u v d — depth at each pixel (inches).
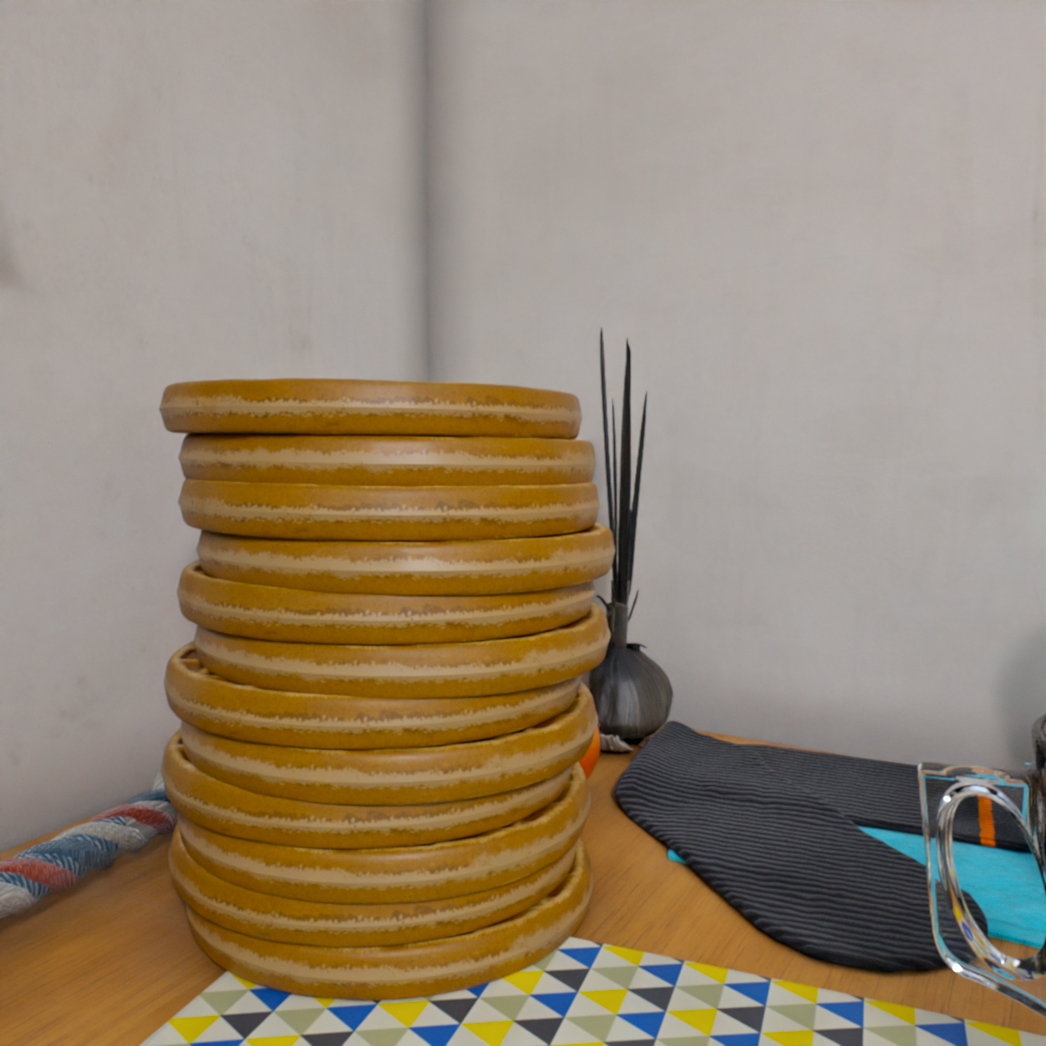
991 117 22.78
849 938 15.59
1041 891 17.45
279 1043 13.11
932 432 23.92
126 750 21.86
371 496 13.22
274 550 13.64
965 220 23.20
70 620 20.47
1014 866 18.40
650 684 24.62
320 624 13.40
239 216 23.92
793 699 26.17
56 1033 13.50
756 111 25.39
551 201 28.50
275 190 24.93
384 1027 13.44
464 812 14.04
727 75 25.69
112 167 20.81
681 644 27.63
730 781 21.57
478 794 13.85
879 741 25.16
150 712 22.37
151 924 16.31
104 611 21.17
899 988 14.58
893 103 23.77
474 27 29.30
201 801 14.32
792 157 25.03
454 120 29.91
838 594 25.36
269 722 13.54
